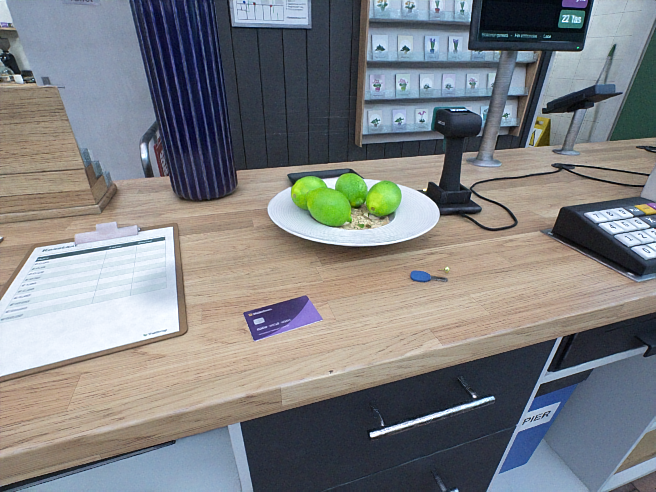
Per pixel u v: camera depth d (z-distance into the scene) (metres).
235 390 0.323
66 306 0.425
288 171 0.947
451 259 0.535
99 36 2.313
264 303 0.437
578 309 0.429
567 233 0.588
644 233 0.531
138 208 0.711
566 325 0.429
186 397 0.316
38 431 0.287
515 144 2.843
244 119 2.137
